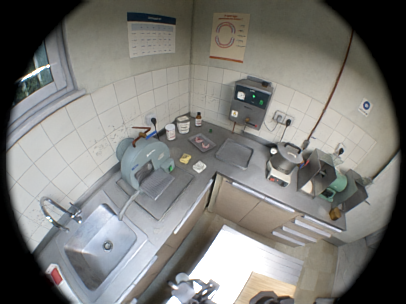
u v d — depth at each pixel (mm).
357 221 713
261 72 803
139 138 573
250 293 453
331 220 618
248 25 599
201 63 989
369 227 584
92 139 584
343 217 614
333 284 633
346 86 472
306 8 302
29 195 257
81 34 249
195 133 1223
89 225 573
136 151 551
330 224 606
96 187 701
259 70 801
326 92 602
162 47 695
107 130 659
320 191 697
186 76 1081
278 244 1252
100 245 583
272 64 719
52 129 343
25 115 222
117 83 576
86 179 617
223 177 963
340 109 592
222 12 596
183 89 1141
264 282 495
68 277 261
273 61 700
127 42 478
